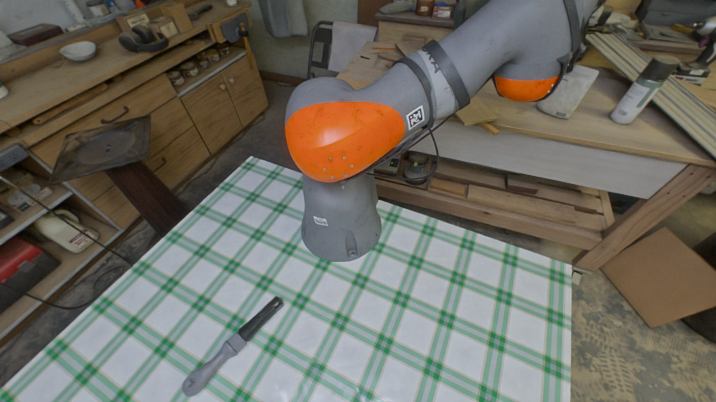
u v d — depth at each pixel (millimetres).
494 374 595
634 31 1259
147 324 688
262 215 893
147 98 1550
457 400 569
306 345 645
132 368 627
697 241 1589
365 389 586
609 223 1246
